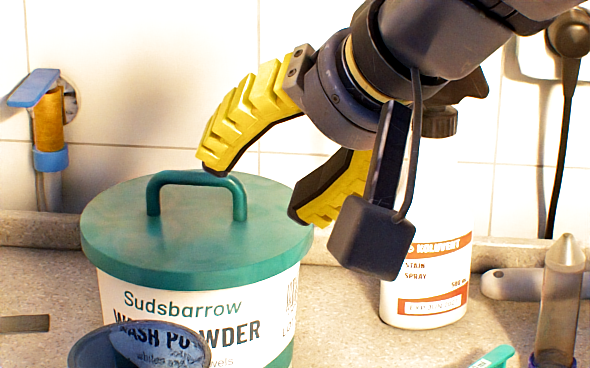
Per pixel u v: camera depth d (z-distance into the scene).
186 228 0.835
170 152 1.072
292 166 1.066
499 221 1.068
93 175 1.088
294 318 0.872
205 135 0.587
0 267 1.037
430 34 0.479
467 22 0.470
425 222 0.916
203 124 1.058
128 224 0.840
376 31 0.505
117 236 0.823
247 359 0.833
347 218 0.465
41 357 0.910
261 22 1.016
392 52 0.497
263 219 0.849
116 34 1.032
